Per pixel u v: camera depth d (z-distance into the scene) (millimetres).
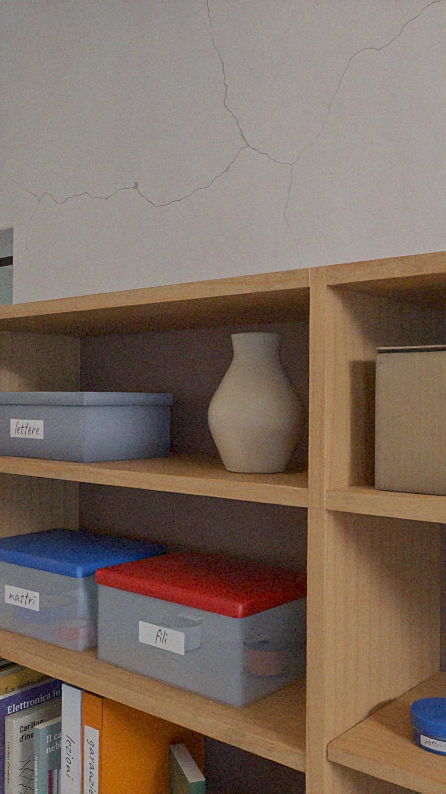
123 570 1146
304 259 1255
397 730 878
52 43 1685
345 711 878
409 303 996
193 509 1382
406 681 999
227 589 1037
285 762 874
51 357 1530
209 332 1361
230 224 1356
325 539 843
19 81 1762
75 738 1145
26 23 1746
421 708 855
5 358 1446
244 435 1001
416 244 1129
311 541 852
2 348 1441
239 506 1314
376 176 1172
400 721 903
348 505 824
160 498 1435
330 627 852
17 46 1768
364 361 909
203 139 1399
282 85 1286
